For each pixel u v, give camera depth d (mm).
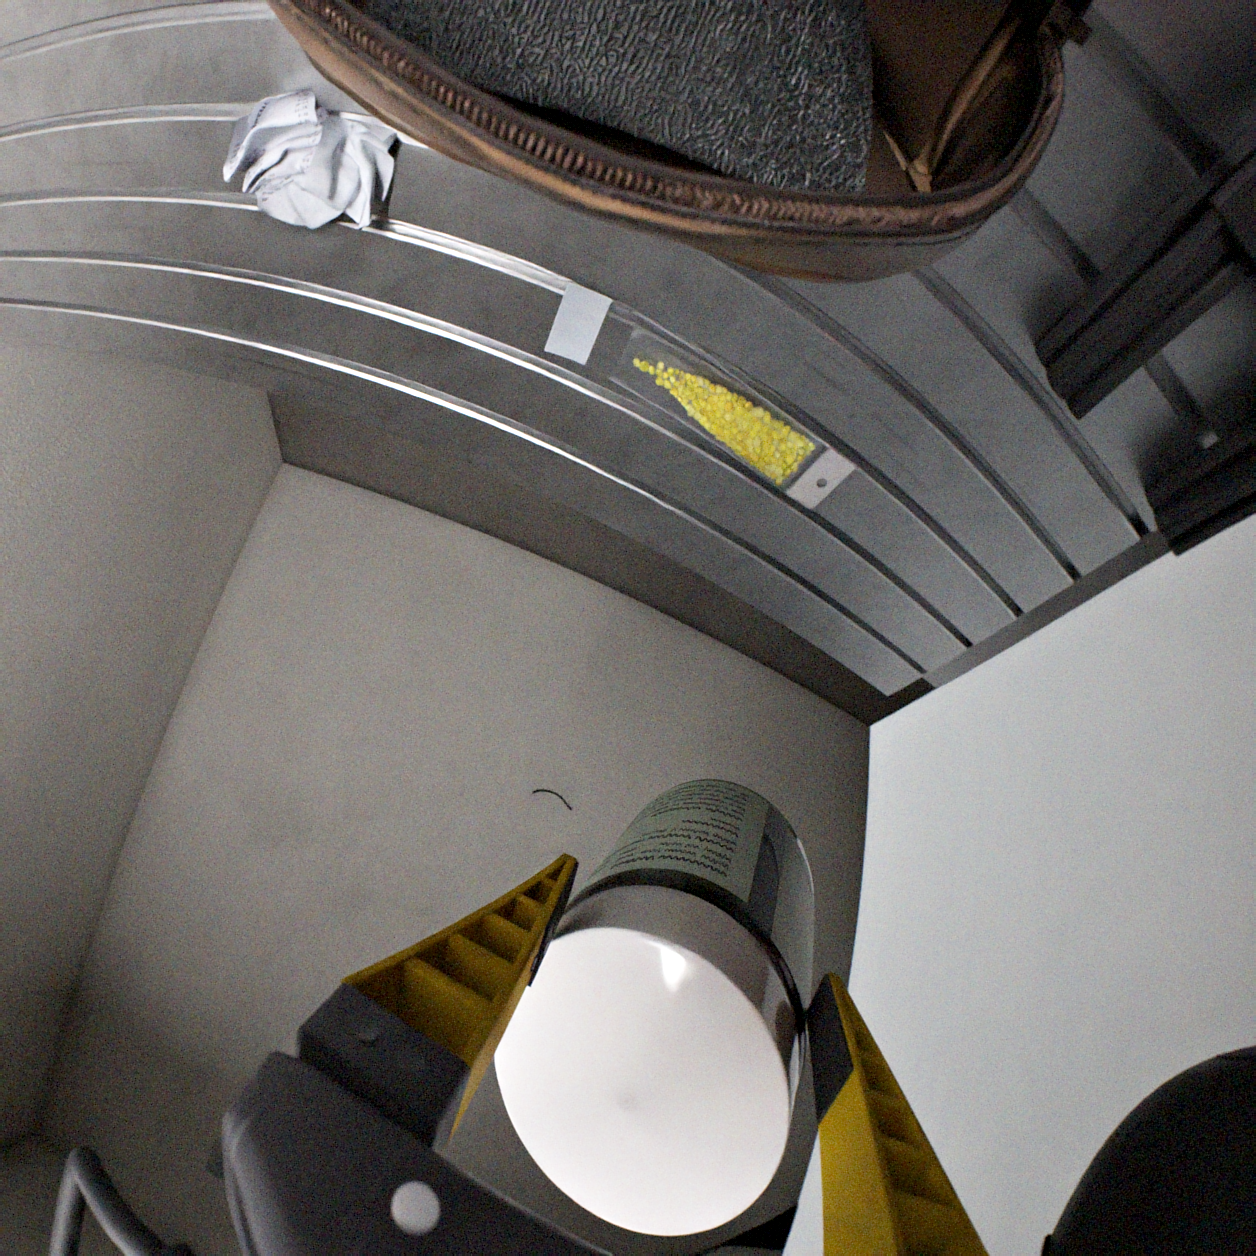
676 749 1749
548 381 336
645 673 1831
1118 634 568
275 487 2110
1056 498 156
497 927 111
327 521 2051
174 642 1743
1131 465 106
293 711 1848
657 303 253
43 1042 1457
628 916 120
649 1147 114
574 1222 1343
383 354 376
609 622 1890
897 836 1425
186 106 253
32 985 1357
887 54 56
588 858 1668
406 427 432
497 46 72
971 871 1019
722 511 348
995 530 204
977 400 164
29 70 222
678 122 68
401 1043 79
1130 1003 393
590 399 332
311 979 1607
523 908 120
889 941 1322
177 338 433
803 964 115
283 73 216
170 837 1745
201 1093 1513
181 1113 1494
